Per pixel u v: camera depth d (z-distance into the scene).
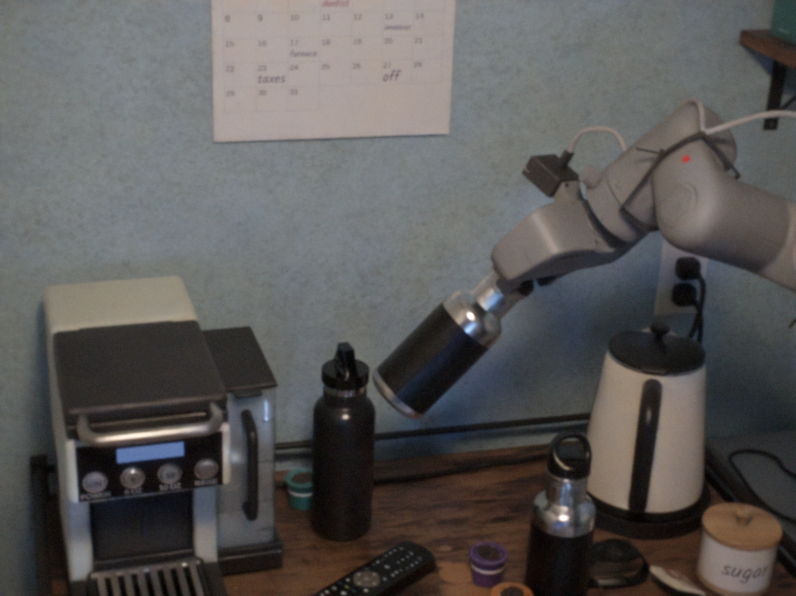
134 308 1.476
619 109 1.707
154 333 1.420
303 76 1.573
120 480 1.301
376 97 1.606
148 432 1.248
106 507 1.419
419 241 1.706
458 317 1.363
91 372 1.331
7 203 1.546
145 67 1.526
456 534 1.622
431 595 1.507
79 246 1.590
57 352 1.373
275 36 1.546
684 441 1.606
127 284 1.536
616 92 1.696
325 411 1.536
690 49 1.700
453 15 1.593
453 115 1.650
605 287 1.807
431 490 1.712
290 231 1.654
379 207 1.672
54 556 1.545
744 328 1.896
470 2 1.598
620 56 1.678
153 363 1.355
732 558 1.504
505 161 1.693
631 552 1.513
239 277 1.660
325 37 1.562
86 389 1.298
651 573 1.565
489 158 1.686
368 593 1.469
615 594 1.524
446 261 1.728
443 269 1.731
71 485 1.290
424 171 1.669
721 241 1.163
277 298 1.685
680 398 1.585
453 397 1.813
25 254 1.576
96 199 1.572
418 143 1.652
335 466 1.551
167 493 1.434
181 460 1.312
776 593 1.539
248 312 1.682
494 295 1.366
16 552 1.730
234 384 1.437
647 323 1.849
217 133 1.572
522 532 1.632
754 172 1.798
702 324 1.781
